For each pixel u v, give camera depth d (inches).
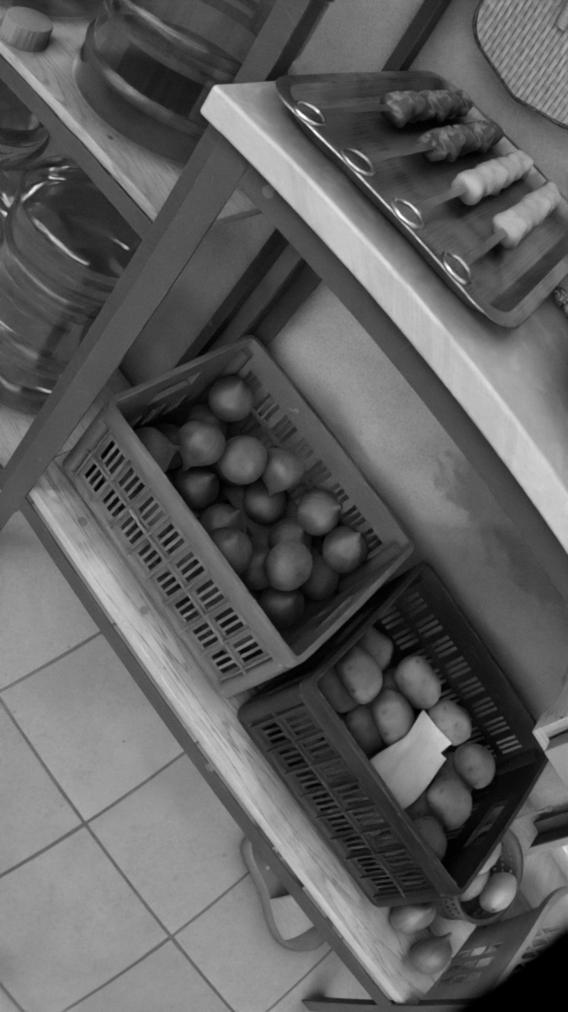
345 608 32.40
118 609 36.05
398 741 29.89
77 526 38.71
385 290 19.63
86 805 36.55
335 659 29.61
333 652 30.28
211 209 25.33
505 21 26.73
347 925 25.46
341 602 35.15
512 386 17.69
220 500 41.72
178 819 36.90
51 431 36.36
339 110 22.73
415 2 32.22
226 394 41.30
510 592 33.53
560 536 15.81
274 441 42.28
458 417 19.05
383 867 25.39
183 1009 27.67
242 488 42.71
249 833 30.12
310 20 24.81
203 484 39.41
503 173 24.12
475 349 18.18
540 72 26.02
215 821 37.15
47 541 39.09
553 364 19.24
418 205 20.30
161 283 28.15
